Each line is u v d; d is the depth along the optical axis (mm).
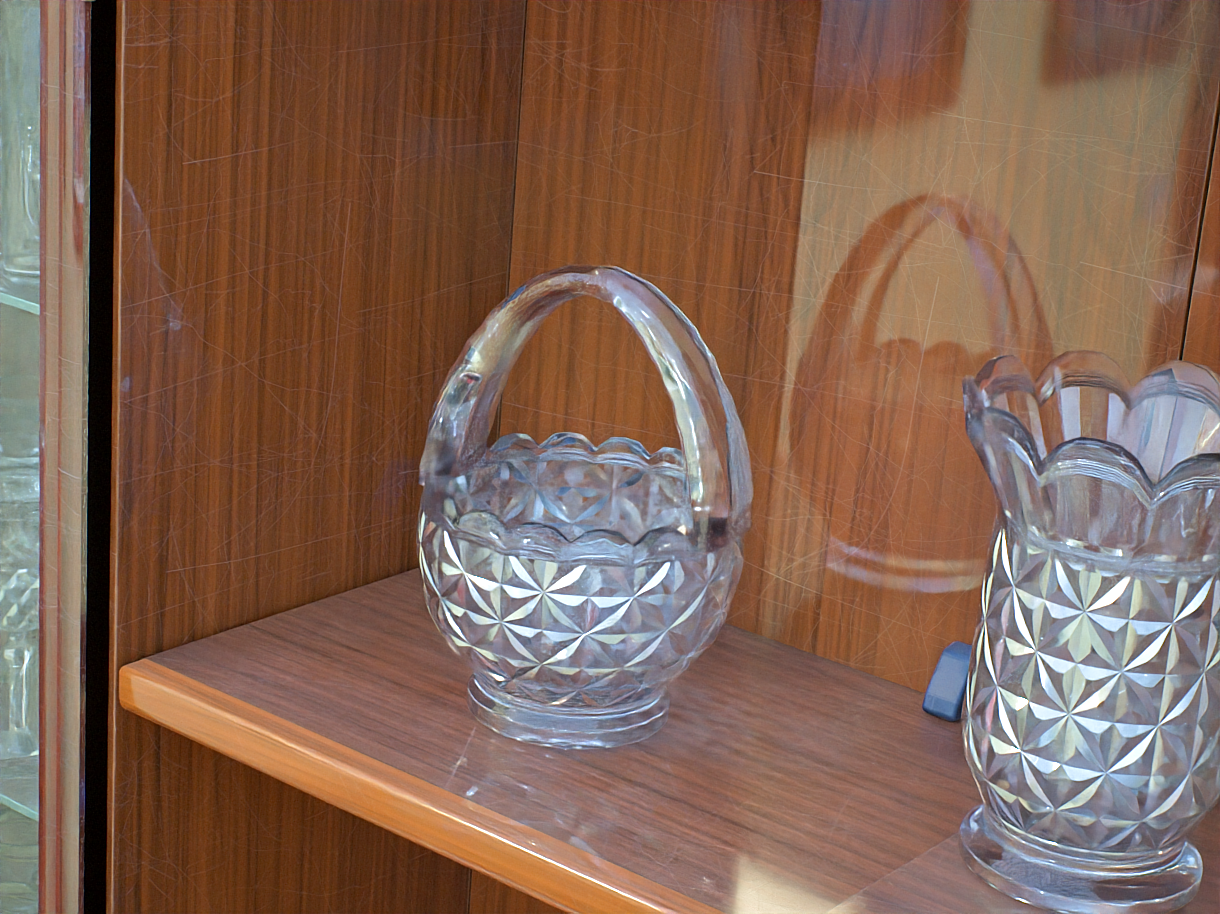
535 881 1138
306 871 1486
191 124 1258
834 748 1275
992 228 1272
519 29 1444
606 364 1458
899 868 1118
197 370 1306
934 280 1301
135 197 1240
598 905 1115
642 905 1098
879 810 1206
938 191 1288
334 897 1514
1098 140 1223
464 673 1335
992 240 1273
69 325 1245
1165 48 1191
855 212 1324
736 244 1379
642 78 1398
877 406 1340
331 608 1413
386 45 1358
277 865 1462
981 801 1225
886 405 1336
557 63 1436
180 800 1380
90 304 1238
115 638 1308
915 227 1302
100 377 1256
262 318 1335
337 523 1427
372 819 1203
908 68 1285
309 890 1493
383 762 1216
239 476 1352
